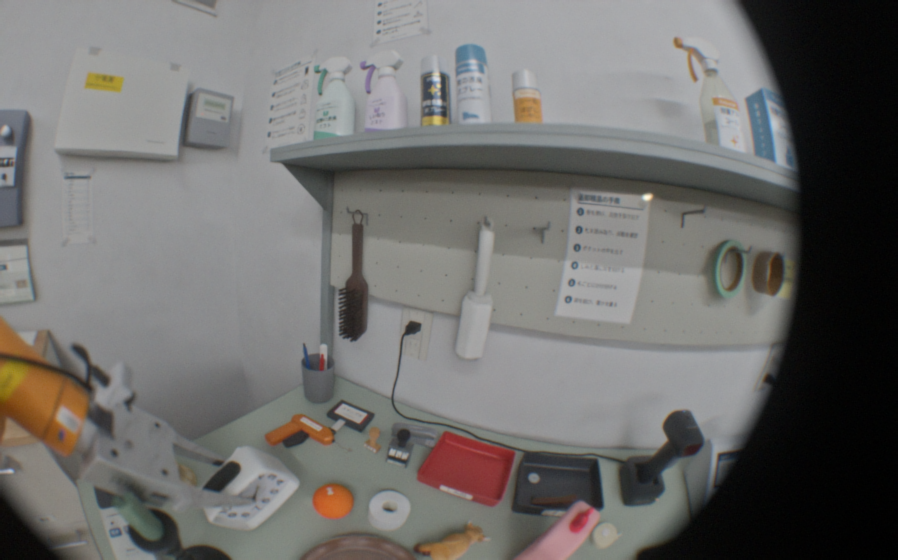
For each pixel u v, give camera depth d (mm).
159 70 574
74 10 292
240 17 826
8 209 259
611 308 294
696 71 142
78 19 320
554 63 348
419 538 201
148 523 76
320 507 240
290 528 215
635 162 191
